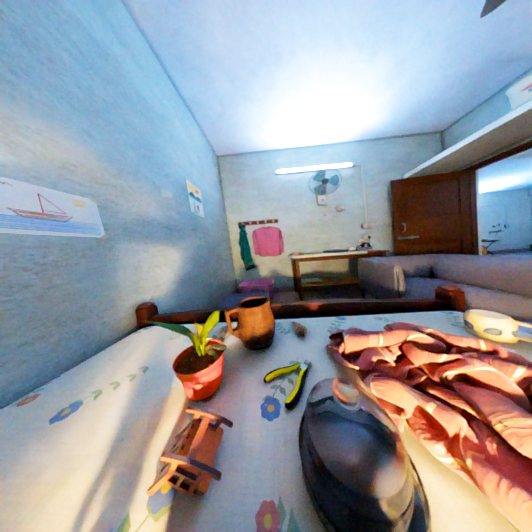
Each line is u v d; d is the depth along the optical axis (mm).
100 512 168
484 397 200
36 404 306
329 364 354
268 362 375
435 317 530
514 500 136
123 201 703
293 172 2197
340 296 1902
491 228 5299
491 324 388
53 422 267
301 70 1245
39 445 234
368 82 1376
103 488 185
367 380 262
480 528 142
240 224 2284
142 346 485
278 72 1247
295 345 431
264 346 427
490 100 1619
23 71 446
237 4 891
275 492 172
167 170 1054
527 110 1102
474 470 154
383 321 530
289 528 150
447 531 142
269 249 2242
